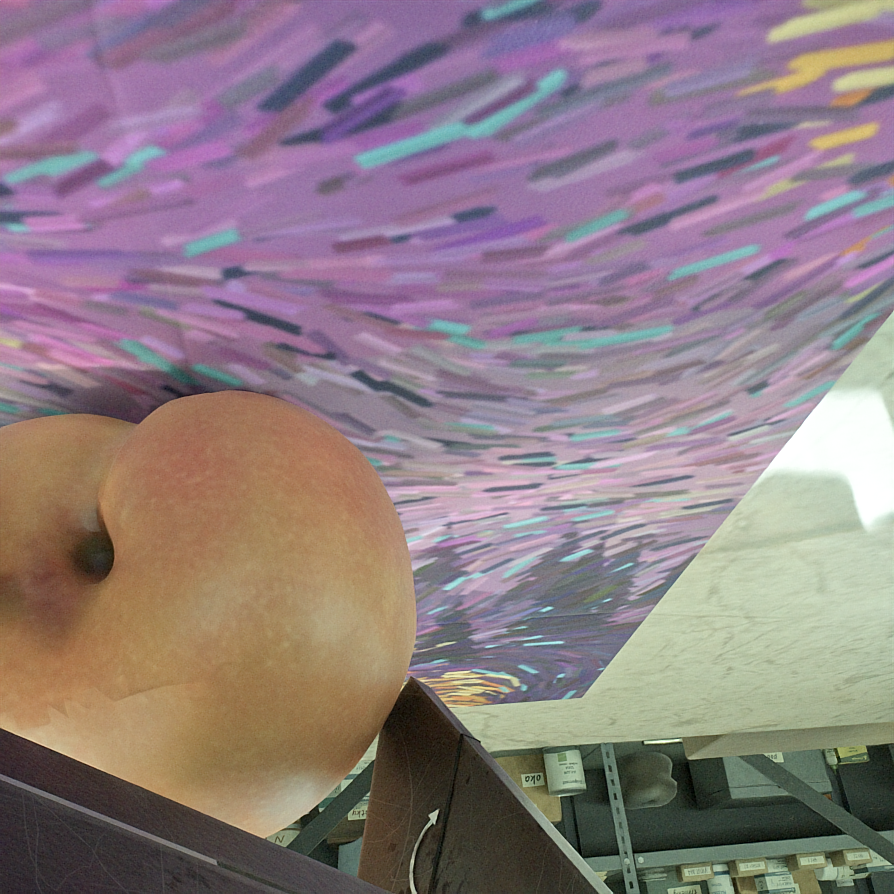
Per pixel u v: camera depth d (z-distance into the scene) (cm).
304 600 13.0
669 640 34.3
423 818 14.2
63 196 12.7
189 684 12.3
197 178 12.6
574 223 14.1
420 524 23.2
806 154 13.3
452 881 12.9
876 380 19.2
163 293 14.6
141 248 13.7
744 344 17.5
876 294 16.5
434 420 18.8
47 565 13.6
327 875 8.3
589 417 19.3
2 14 10.3
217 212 13.2
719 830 311.5
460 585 27.2
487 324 16.2
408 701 16.4
